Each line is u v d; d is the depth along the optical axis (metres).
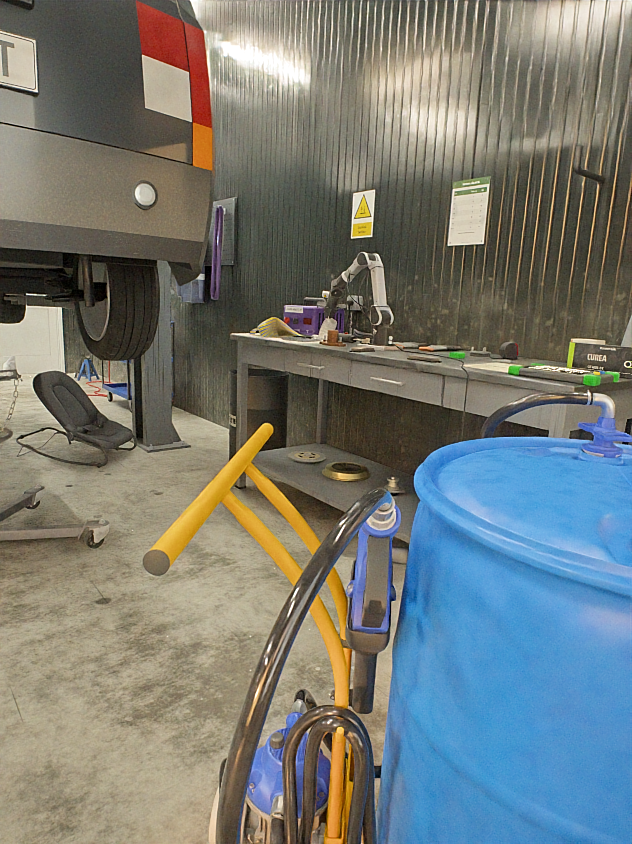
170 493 3.163
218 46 4.254
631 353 1.831
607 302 2.183
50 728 1.424
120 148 1.466
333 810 0.723
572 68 2.187
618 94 2.065
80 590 2.095
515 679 0.515
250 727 0.365
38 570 2.227
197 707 1.527
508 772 0.527
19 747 1.357
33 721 1.444
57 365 7.456
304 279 3.704
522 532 0.535
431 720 0.606
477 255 2.632
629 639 0.457
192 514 0.541
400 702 0.683
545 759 0.502
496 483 0.647
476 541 0.536
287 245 3.815
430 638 0.611
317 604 0.660
